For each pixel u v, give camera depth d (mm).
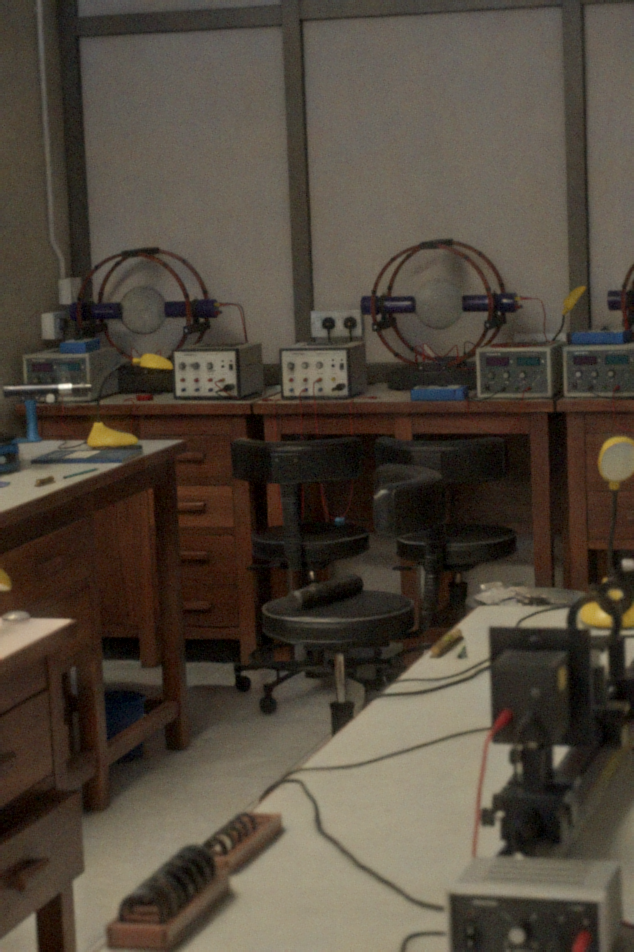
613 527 3931
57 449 6572
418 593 7522
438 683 3569
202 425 7642
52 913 4184
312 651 7296
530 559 8009
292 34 7954
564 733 2629
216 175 8129
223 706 7234
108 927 2437
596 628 3916
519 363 7321
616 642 3106
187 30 8080
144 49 8137
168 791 6303
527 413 7331
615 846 2721
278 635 5558
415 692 3489
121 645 8186
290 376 7563
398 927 2472
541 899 2316
